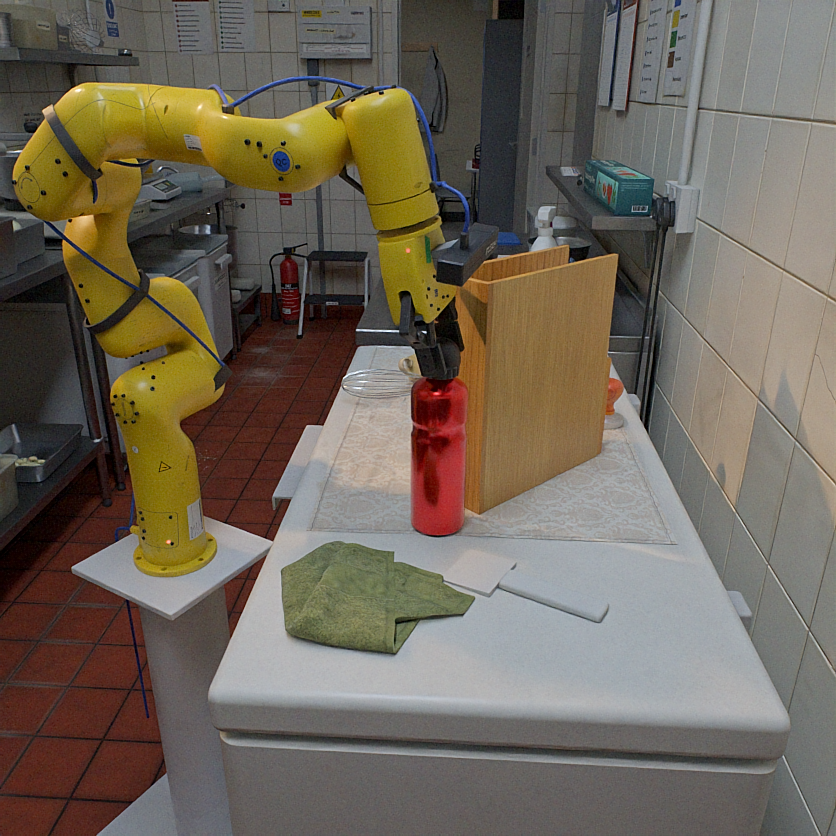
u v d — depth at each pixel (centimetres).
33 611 221.6
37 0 331.2
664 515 106.2
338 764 77.5
